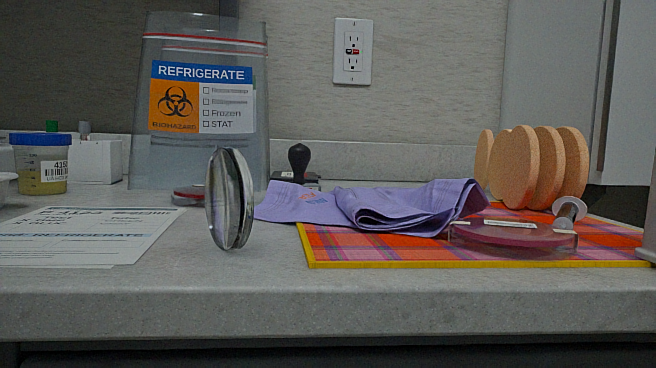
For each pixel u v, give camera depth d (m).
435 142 0.893
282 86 0.849
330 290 0.277
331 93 0.861
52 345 0.297
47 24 0.794
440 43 0.872
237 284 0.275
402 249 0.355
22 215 0.443
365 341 0.320
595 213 0.947
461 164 0.880
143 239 0.369
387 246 0.362
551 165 0.526
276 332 0.276
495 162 0.690
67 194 0.582
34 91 0.804
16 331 0.260
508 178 0.577
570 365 0.334
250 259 0.328
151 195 0.598
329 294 0.277
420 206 0.486
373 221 0.438
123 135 0.807
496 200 0.670
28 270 0.286
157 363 0.301
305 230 0.408
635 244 0.401
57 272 0.285
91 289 0.262
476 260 0.332
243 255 0.337
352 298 0.279
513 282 0.298
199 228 0.419
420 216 0.431
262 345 0.313
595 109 0.636
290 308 0.275
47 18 0.793
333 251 0.342
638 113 0.609
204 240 0.376
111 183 0.685
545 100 0.746
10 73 0.797
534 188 0.519
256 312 0.273
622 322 0.301
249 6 0.827
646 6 0.593
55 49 0.800
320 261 0.315
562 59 0.703
